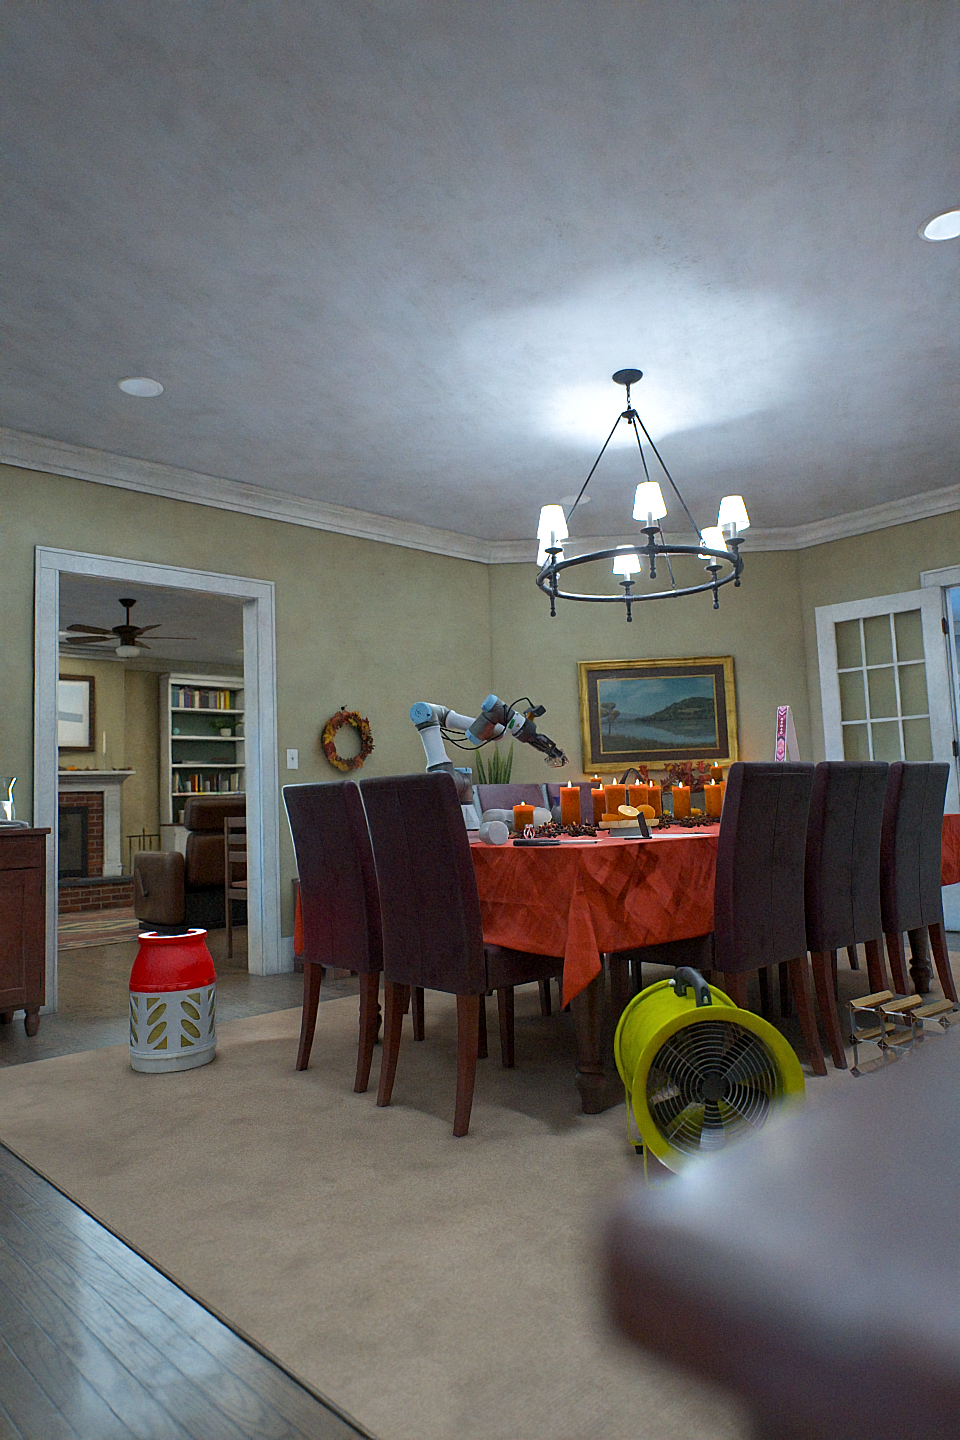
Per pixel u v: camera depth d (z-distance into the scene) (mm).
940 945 3533
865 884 3181
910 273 3317
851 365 4017
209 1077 3112
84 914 8698
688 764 6273
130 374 3836
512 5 2137
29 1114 2794
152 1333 1590
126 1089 3012
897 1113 200
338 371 3883
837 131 2588
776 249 3138
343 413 4296
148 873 7190
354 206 2826
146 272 3124
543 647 6499
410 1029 3672
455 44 2240
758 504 5895
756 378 4106
